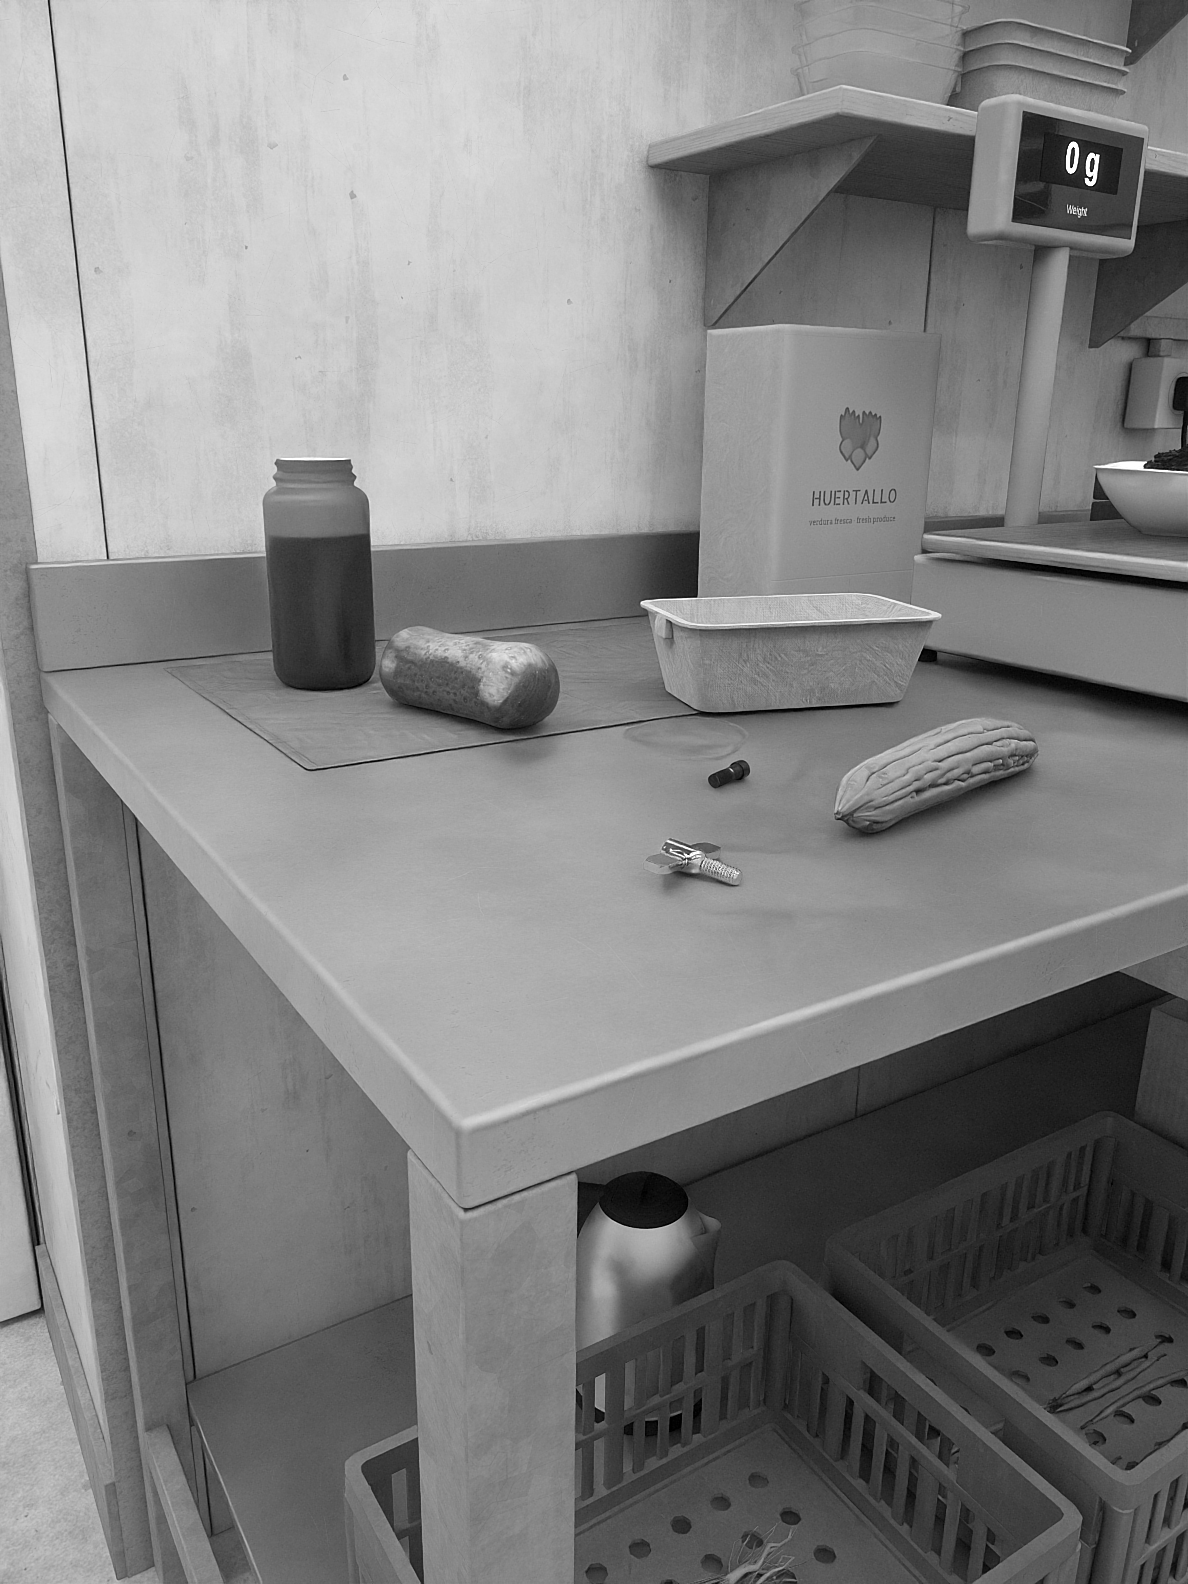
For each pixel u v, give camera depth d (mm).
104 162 857
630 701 826
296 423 976
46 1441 1327
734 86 1110
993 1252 1290
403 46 945
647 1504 981
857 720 787
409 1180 378
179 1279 1121
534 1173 355
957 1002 445
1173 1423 1066
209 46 874
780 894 501
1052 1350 1147
